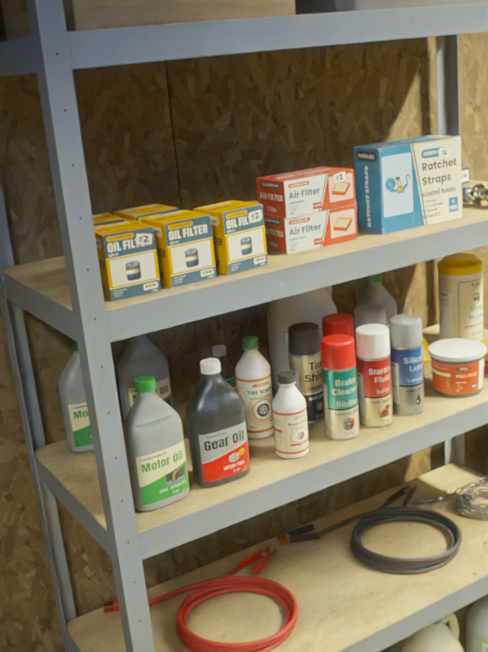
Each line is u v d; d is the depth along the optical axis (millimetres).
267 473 1586
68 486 1605
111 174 1785
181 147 1855
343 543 2111
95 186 1772
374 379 1697
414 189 1656
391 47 2088
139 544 1430
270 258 1539
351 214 1604
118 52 1233
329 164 2066
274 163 1985
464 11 1551
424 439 1731
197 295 1387
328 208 1577
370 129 2108
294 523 2251
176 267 1396
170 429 1473
